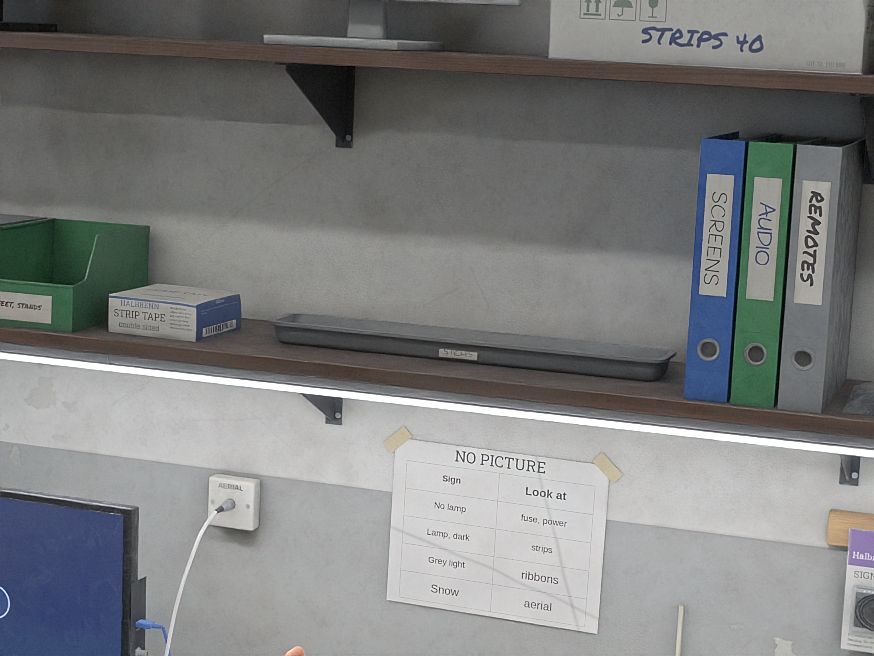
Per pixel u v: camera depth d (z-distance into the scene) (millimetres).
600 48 2169
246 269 2614
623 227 2432
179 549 2708
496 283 2498
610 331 2456
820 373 2127
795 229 2114
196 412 2669
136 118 2637
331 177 2554
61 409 2740
